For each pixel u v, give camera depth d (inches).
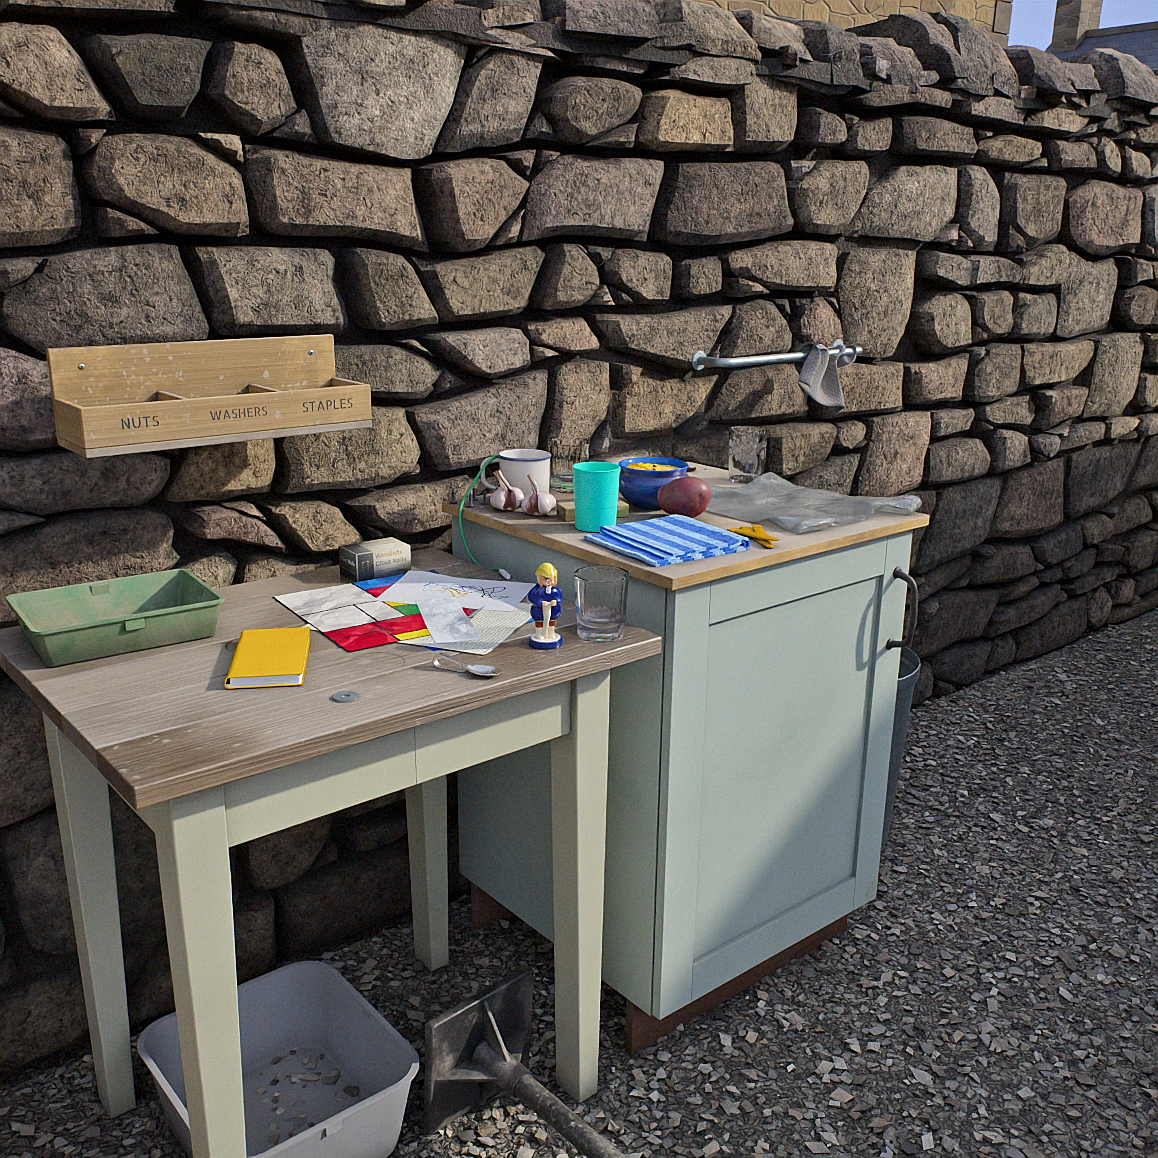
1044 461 138.57
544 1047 74.63
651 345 91.53
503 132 78.49
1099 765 115.34
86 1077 71.74
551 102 80.36
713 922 73.03
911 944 85.83
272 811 51.91
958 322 116.85
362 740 51.14
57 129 63.35
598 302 86.65
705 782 69.17
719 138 90.34
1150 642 150.26
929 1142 67.32
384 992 80.07
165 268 66.33
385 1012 77.97
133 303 65.49
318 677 55.89
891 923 88.77
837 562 71.90
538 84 82.34
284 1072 72.29
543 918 79.44
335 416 67.10
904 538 75.98
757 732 71.29
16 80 58.83
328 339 70.28
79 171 64.21
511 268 81.17
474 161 77.73
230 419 63.09
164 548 70.15
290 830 80.40
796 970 82.85
